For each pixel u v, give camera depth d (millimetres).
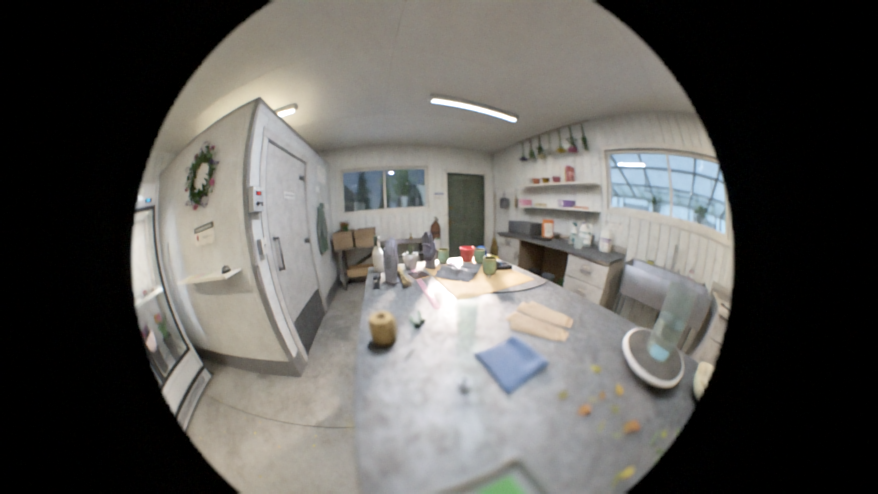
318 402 912
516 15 282
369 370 389
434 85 1272
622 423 109
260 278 877
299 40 315
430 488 122
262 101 556
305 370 1192
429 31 552
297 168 1466
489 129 2318
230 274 663
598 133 1244
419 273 1079
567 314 555
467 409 282
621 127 893
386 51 729
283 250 1258
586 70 527
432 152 3217
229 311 793
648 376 142
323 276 2312
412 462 172
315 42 408
